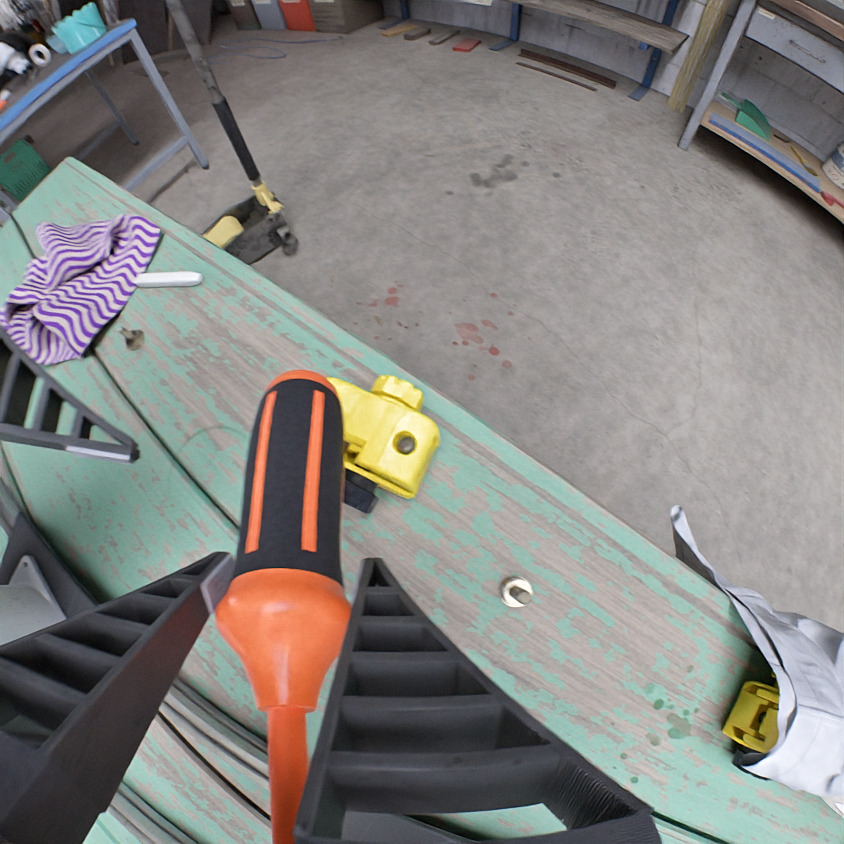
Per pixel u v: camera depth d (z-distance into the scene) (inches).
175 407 10.74
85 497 10.02
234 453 10.15
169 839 5.95
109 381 11.35
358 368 10.67
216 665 8.33
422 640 2.62
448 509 9.33
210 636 8.59
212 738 7.07
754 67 43.57
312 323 11.25
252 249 47.94
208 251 12.70
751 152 45.58
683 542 11.47
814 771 4.09
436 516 9.30
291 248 49.05
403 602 2.88
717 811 5.78
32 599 7.21
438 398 10.24
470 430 9.91
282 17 82.00
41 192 17.10
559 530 8.96
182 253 12.84
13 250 15.29
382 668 2.21
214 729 7.05
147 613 2.66
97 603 8.08
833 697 4.92
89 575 9.20
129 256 12.99
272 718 2.45
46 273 12.63
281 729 2.37
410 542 9.14
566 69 65.47
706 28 41.73
